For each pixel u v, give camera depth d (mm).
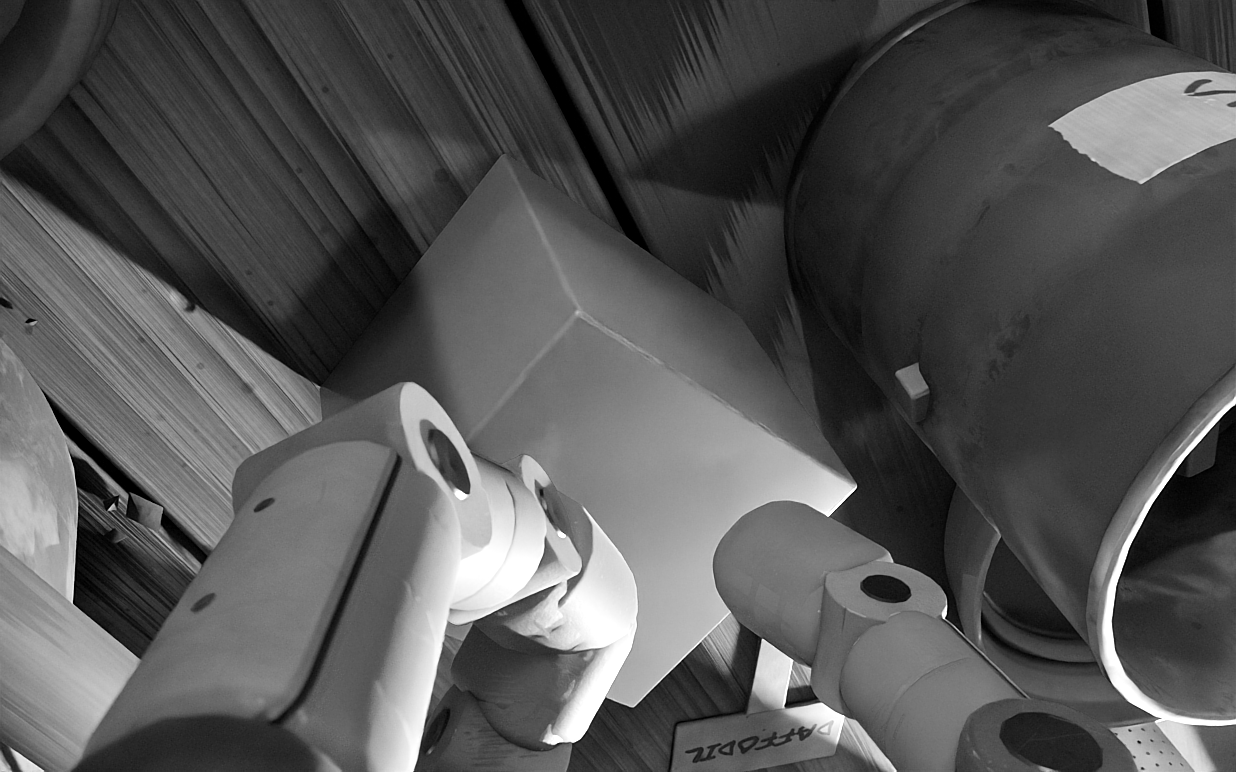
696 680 380
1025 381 197
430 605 104
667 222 280
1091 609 185
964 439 218
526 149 258
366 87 241
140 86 230
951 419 221
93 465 278
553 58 250
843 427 333
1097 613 184
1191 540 252
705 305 278
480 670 182
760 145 274
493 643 183
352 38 235
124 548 293
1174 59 225
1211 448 252
